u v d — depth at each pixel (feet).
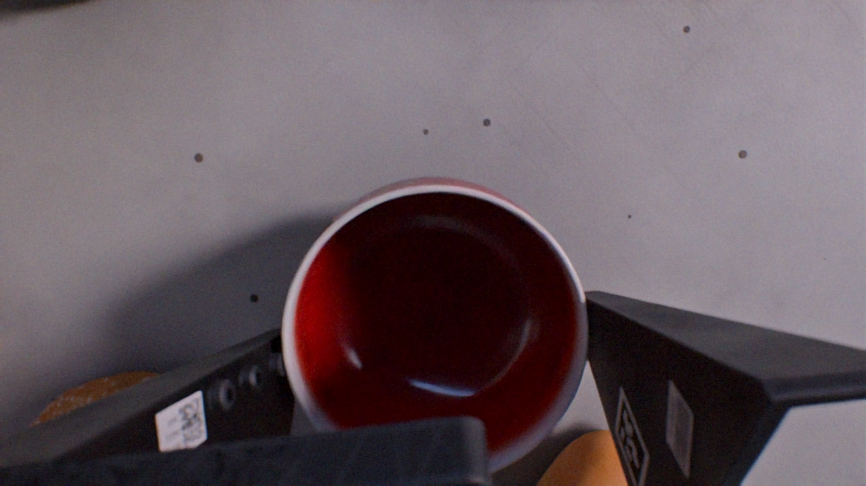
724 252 0.633
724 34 0.598
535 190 0.618
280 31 0.589
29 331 0.631
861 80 0.608
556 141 0.611
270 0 0.584
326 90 0.598
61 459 0.218
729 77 0.605
